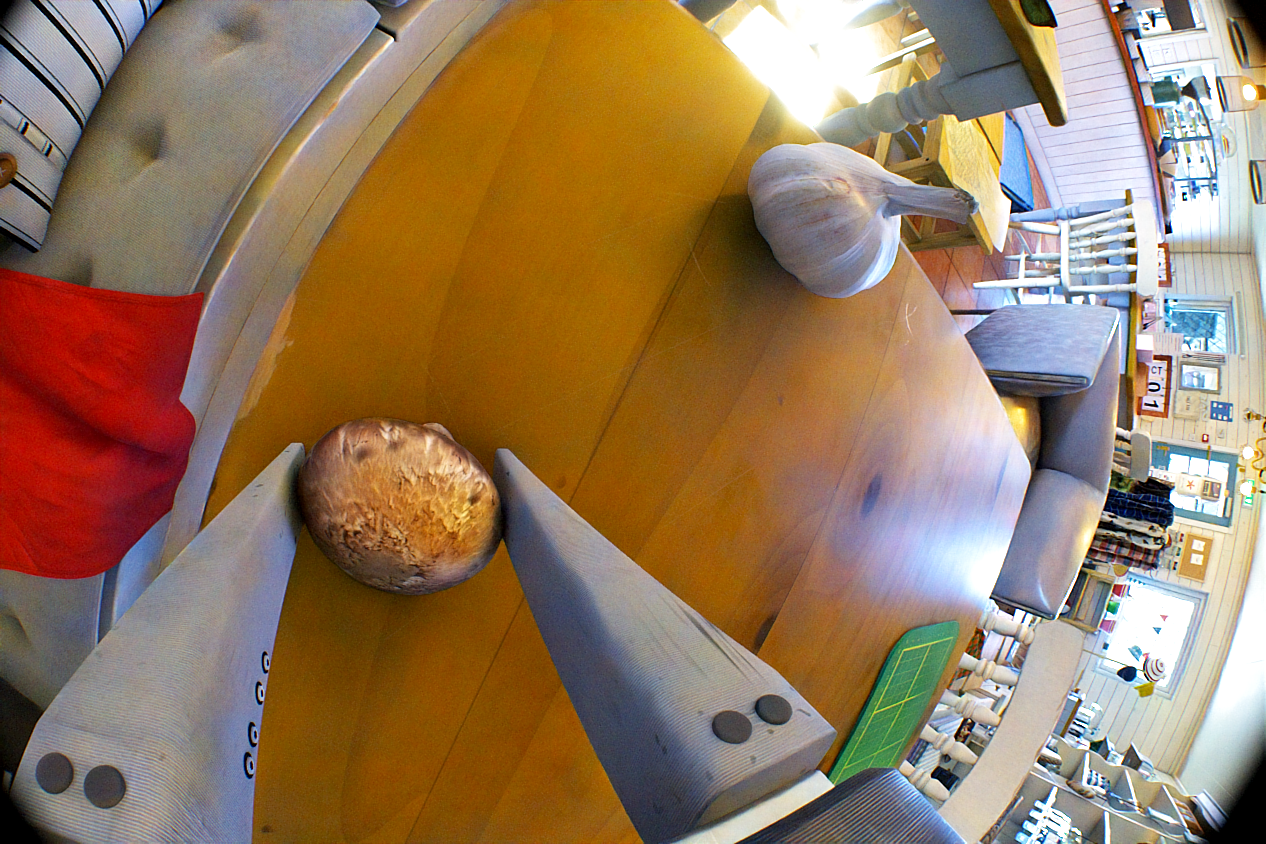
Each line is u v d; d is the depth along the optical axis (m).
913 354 0.215
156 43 0.183
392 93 0.465
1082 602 3.222
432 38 0.447
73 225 0.181
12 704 0.121
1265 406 1.985
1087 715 1.846
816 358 0.179
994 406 0.280
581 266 0.132
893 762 0.297
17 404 0.178
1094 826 0.667
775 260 0.164
